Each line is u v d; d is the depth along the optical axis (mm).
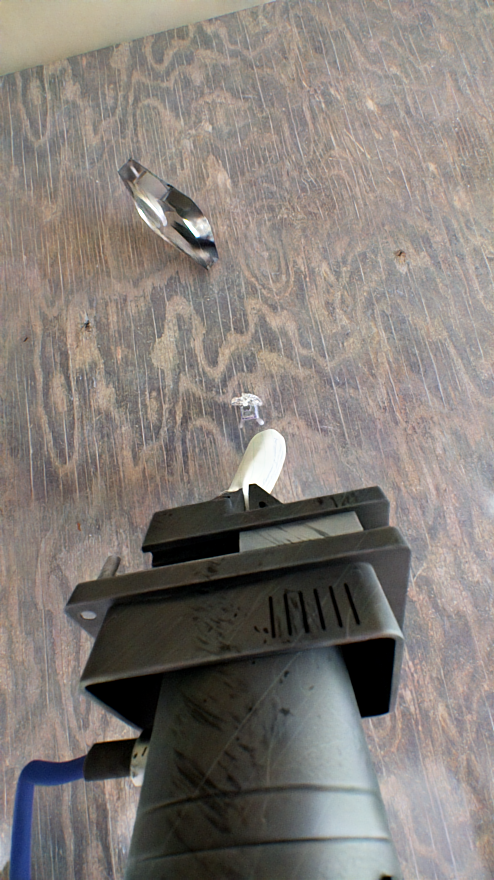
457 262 293
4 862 242
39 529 284
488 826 220
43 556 279
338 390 282
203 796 51
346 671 77
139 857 51
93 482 287
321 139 329
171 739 61
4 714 260
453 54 333
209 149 339
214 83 354
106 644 74
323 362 288
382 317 290
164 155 343
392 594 89
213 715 60
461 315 284
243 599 76
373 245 303
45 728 255
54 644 266
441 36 338
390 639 71
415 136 320
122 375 303
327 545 81
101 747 82
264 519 94
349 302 295
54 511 285
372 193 313
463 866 217
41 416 303
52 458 294
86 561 275
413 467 265
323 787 52
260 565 80
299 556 80
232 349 298
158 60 367
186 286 313
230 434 284
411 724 234
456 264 293
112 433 293
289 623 69
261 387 289
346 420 277
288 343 294
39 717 257
